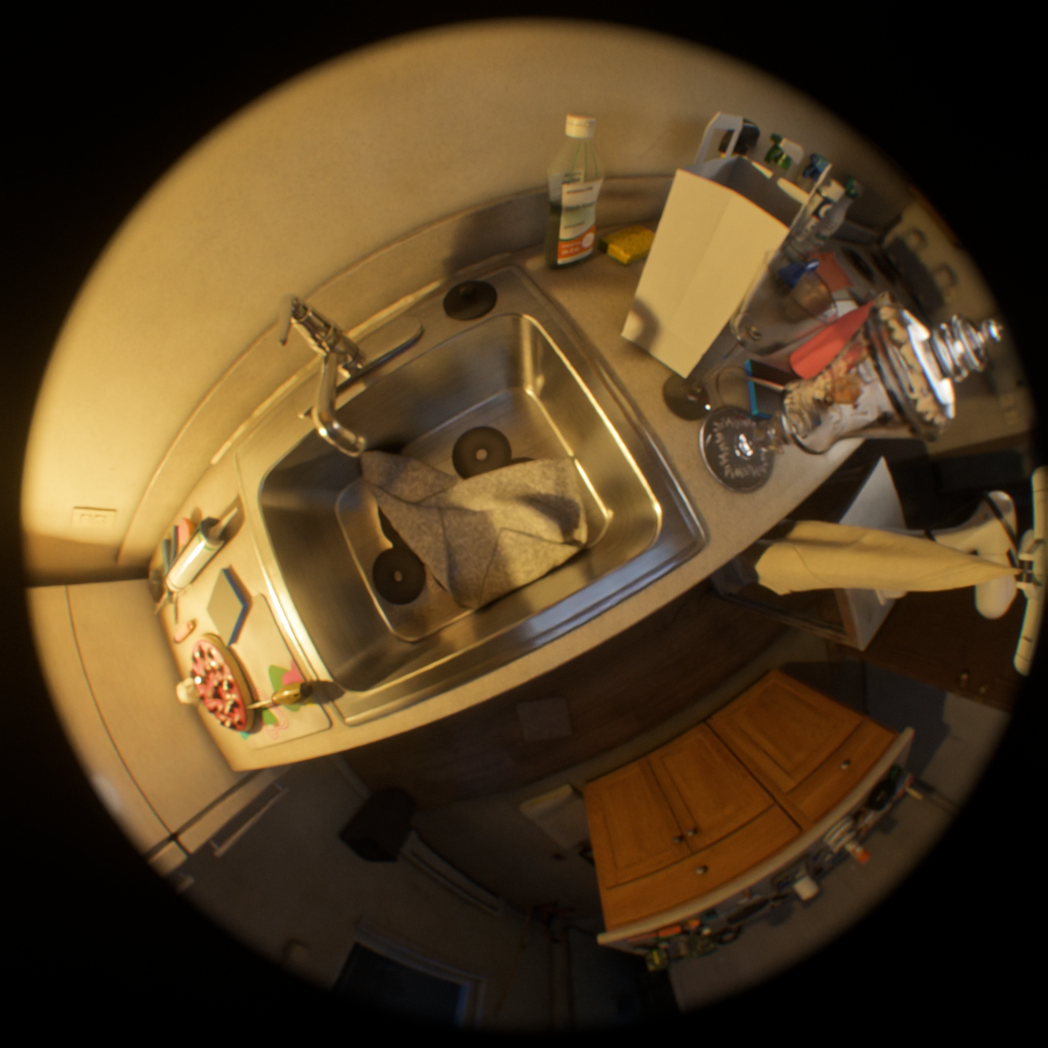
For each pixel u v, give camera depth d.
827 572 0.261
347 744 0.329
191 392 0.229
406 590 0.523
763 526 0.331
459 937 0.641
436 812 1.203
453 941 0.589
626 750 1.205
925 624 0.704
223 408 0.289
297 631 0.336
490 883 1.167
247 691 0.323
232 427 0.332
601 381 0.340
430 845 1.190
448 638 0.426
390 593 0.525
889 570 0.176
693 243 0.169
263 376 0.304
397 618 0.526
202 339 0.185
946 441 0.554
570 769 1.206
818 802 0.401
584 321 0.347
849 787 0.358
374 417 0.408
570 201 0.228
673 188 0.125
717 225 0.139
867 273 0.331
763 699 0.983
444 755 1.219
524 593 0.460
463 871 1.176
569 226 0.269
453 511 0.526
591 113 0.132
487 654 0.331
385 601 0.528
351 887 0.584
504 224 0.292
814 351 0.279
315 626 0.355
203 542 0.296
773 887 0.284
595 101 0.110
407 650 0.477
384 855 0.824
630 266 0.350
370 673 0.387
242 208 0.088
